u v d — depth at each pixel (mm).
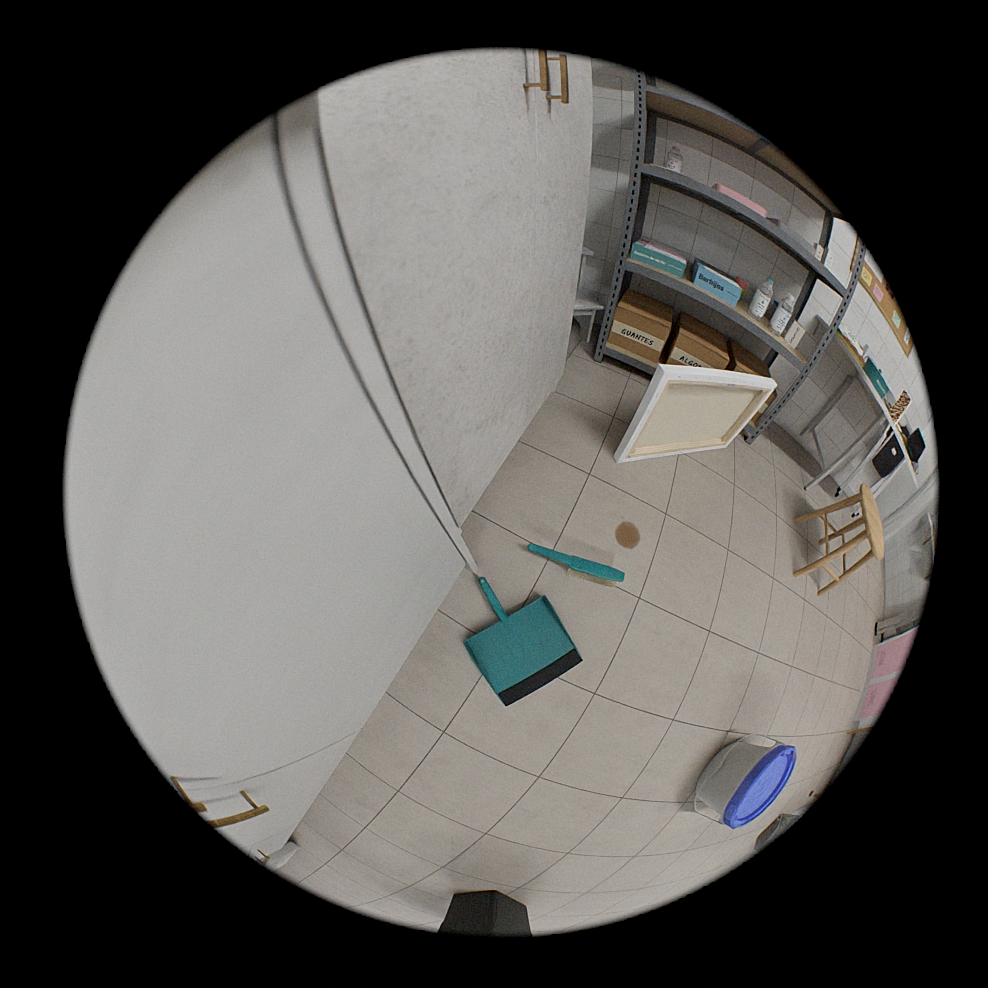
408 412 330
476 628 678
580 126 163
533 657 634
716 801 214
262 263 56
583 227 468
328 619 217
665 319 876
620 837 289
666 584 704
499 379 520
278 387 102
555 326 655
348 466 178
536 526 805
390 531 268
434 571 441
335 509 182
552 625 672
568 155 228
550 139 171
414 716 558
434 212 175
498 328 417
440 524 381
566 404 1025
